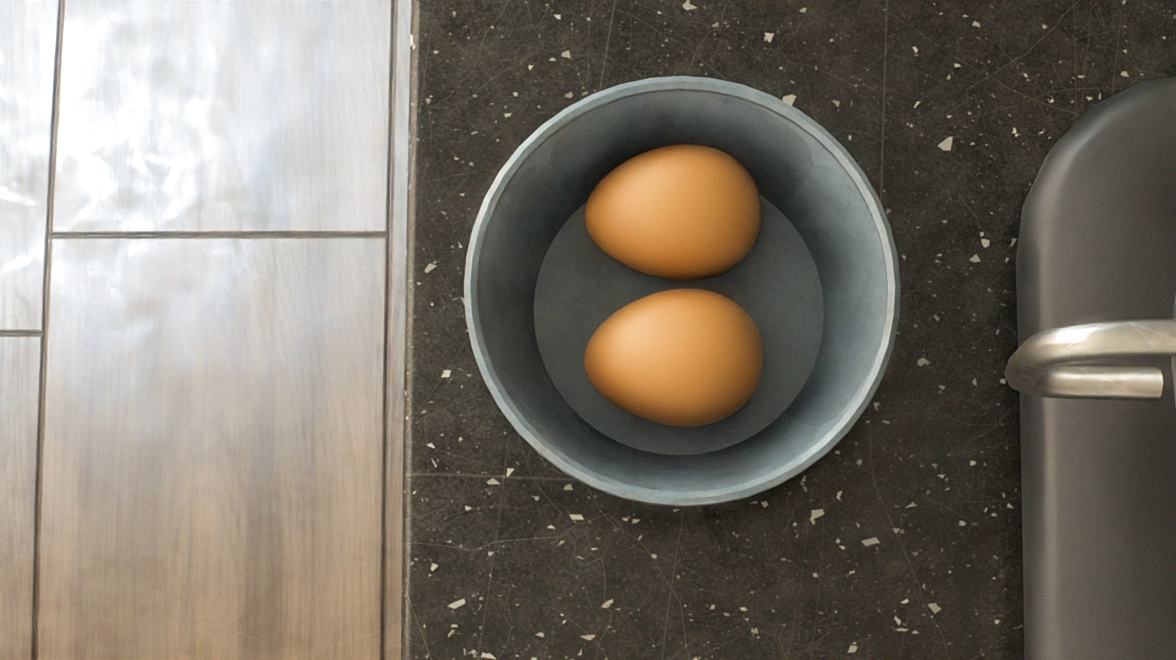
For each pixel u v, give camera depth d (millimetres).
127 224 1772
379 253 1767
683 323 784
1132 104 807
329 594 1723
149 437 1743
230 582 1724
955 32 850
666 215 792
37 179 1779
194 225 1772
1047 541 782
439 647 812
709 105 807
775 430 811
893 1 852
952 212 838
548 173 810
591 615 814
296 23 1799
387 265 1766
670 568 816
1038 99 845
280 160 1780
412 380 829
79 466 1740
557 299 827
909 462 823
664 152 803
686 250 795
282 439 1743
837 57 848
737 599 814
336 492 1736
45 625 1719
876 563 816
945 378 828
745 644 812
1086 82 847
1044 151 842
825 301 825
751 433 819
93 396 1749
